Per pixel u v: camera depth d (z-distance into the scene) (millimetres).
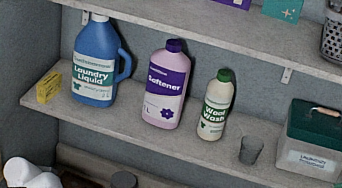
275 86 1359
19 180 1096
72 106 1333
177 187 1654
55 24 1424
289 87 1347
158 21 1061
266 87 1370
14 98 1299
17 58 1248
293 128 1164
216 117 1252
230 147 1293
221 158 1250
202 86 1435
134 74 1486
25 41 1265
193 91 1454
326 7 967
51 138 1672
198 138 1305
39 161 1617
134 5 1113
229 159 1251
